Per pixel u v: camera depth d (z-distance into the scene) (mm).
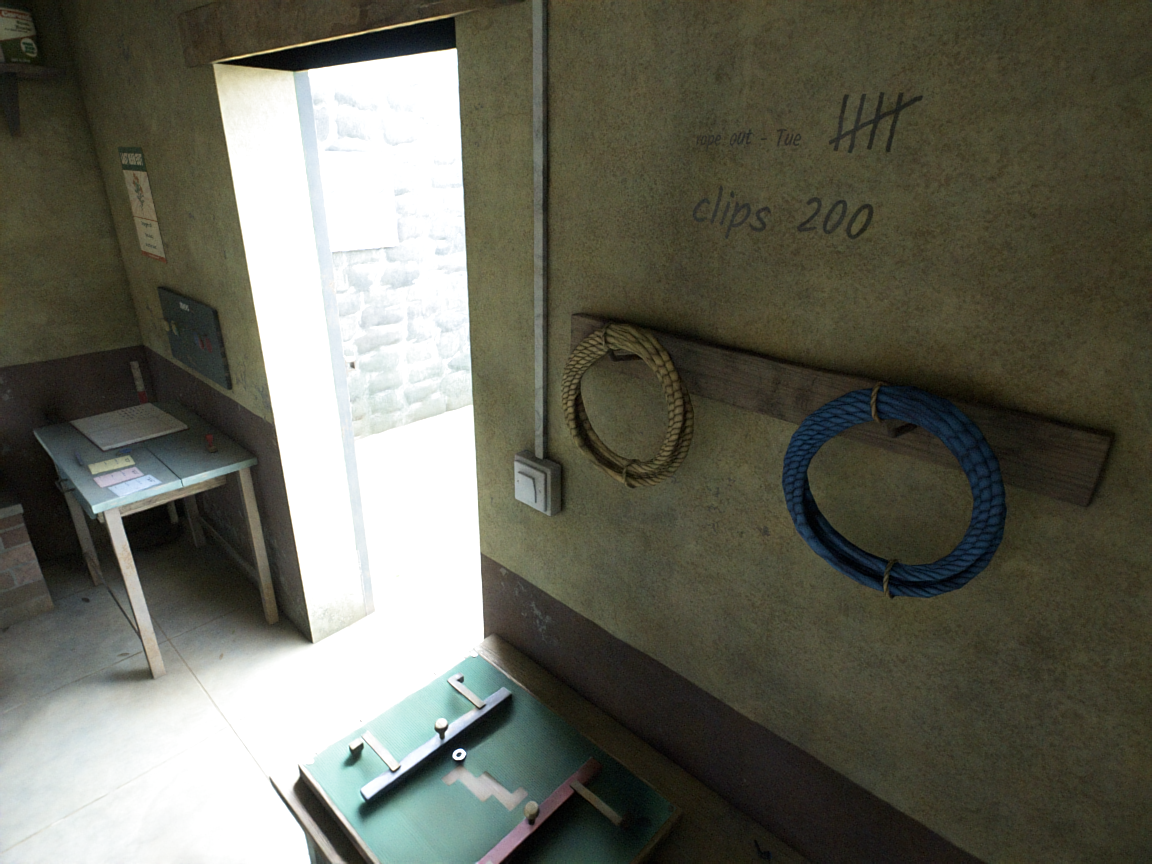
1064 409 682
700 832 1135
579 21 960
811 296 834
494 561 1521
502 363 1301
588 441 1098
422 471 4056
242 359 2285
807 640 982
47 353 2880
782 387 870
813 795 1056
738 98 829
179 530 3317
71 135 2737
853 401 751
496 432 1378
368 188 3987
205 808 1948
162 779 2035
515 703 1357
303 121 2034
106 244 2928
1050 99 623
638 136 945
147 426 2650
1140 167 593
